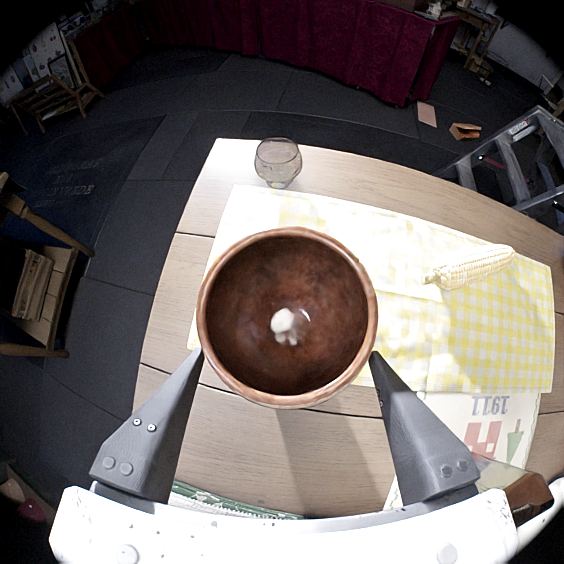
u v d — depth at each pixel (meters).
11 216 1.378
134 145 1.402
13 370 1.012
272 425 0.267
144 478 0.050
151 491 0.051
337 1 0.819
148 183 1.288
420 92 1.299
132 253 1.172
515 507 0.101
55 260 0.984
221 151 0.371
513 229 0.320
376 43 0.980
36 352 0.795
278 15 1.098
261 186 0.347
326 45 1.189
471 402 0.256
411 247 0.315
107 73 1.646
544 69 1.284
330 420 0.265
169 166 1.313
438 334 0.283
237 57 1.686
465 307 0.289
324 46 1.205
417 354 0.279
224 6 1.159
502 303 0.288
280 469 0.251
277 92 1.467
